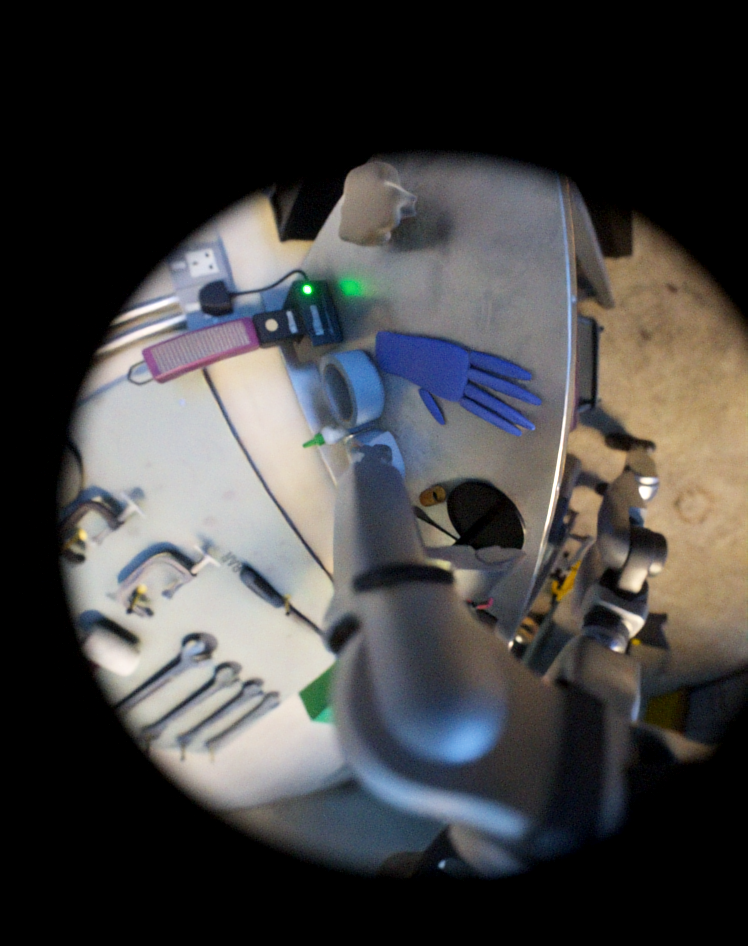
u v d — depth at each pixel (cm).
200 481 26.0
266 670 44.4
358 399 23.4
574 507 98.2
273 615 43.1
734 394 29.9
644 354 44.6
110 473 14.9
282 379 32.4
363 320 20.0
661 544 25.2
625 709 15.2
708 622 61.9
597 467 79.4
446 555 11.3
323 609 54.0
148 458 18.9
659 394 47.9
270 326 18.5
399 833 98.0
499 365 13.5
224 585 33.1
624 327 44.0
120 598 16.3
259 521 35.8
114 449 14.6
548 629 157.2
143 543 20.6
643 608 26.0
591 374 56.0
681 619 74.2
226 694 36.1
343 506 9.1
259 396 30.7
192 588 28.3
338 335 23.3
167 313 14.3
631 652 111.0
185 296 13.7
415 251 11.4
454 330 14.7
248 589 37.2
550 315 9.7
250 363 27.2
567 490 63.5
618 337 47.2
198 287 14.2
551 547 69.5
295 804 72.0
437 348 15.9
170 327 15.1
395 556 7.9
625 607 27.3
